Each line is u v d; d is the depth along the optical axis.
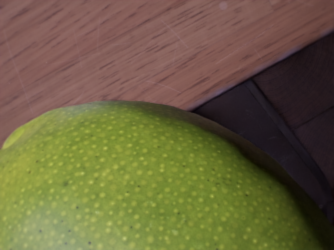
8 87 0.389
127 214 0.079
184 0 0.406
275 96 1.416
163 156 0.084
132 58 0.404
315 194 1.192
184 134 0.088
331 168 1.472
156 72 0.409
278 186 0.087
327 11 0.429
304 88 1.429
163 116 0.092
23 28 0.386
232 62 0.419
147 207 0.079
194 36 0.411
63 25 0.392
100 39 0.398
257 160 0.091
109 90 0.404
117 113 0.091
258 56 0.422
